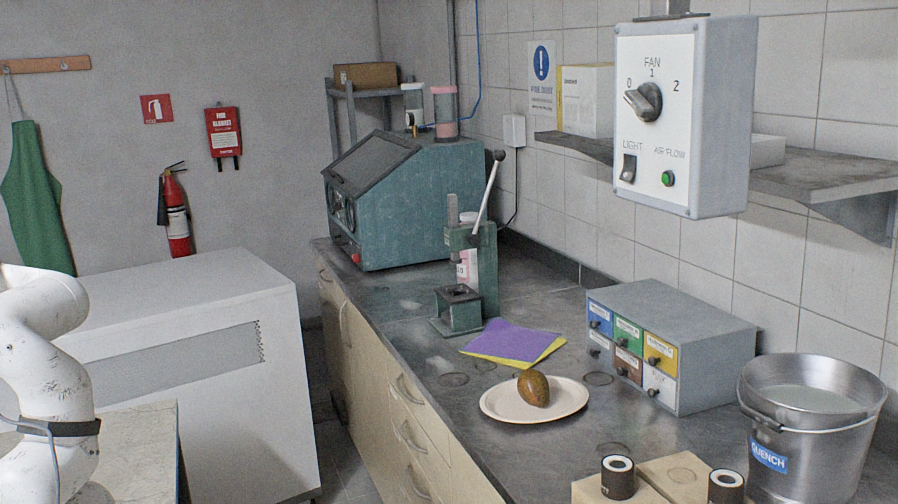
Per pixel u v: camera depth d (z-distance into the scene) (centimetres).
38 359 87.9
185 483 201.7
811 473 121.9
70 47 365.1
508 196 284.5
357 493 283.1
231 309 233.5
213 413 237.9
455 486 172.0
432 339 203.8
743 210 75.3
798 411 118.5
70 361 91.5
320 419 302.1
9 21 353.1
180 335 226.4
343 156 306.0
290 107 411.5
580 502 123.1
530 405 164.3
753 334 157.6
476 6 280.3
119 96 378.7
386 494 252.0
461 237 202.6
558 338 198.2
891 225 130.6
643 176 80.0
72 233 387.0
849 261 140.6
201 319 228.9
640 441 147.6
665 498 119.3
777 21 147.9
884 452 138.5
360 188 256.9
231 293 236.6
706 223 177.8
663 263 196.7
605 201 219.1
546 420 155.0
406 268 268.6
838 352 146.4
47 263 373.2
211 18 385.2
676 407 155.6
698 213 73.3
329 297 300.1
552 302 226.3
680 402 154.8
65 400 91.5
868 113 131.8
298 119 414.8
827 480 121.9
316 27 405.7
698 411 157.4
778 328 160.8
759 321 166.0
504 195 287.9
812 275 149.6
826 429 117.9
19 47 357.3
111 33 370.1
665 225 193.3
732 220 169.1
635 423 154.4
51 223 372.6
